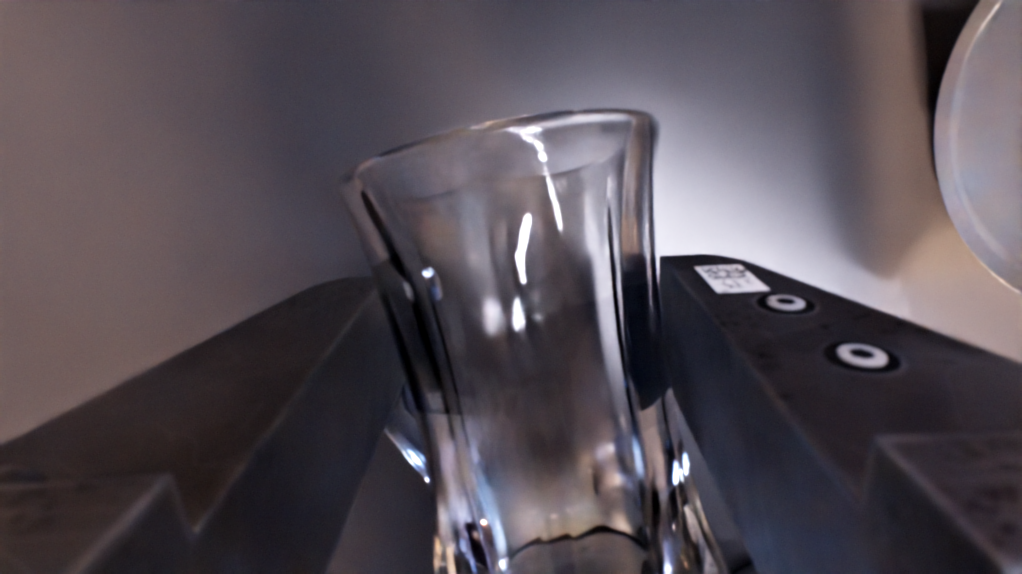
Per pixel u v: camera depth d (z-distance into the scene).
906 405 0.057
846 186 0.147
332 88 0.145
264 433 0.060
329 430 0.077
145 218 0.147
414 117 0.145
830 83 0.145
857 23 0.144
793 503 0.057
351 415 0.086
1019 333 0.150
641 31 0.144
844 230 0.148
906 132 0.146
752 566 0.152
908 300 0.149
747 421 0.068
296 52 0.144
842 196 0.147
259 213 0.147
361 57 0.144
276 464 0.061
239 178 0.146
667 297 0.107
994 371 0.062
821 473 0.050
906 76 0.145
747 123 0.145
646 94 0.145
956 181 0.140
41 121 0.145
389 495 0.153
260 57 0.144
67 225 0.147
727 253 0.148
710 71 0.144
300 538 0.066
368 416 0.095
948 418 0.054
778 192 0.147
